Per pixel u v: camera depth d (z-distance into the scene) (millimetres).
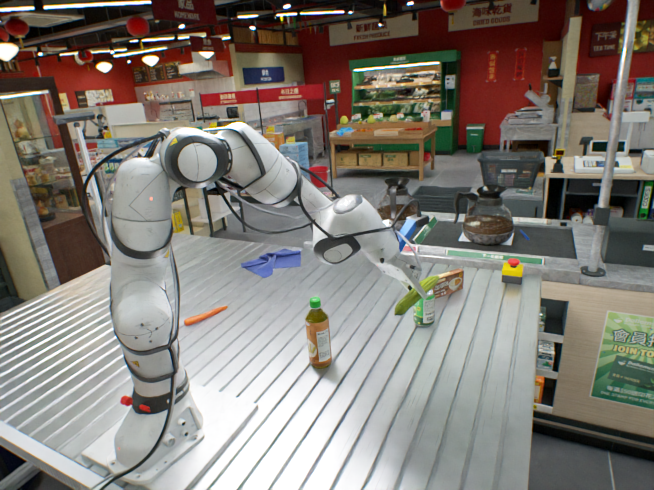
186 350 1347
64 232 3282
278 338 1355
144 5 6520
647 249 1644
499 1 7846
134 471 885
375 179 7179
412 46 8807
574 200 3585
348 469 878
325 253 1000
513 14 7822
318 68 9874
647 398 1679
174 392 881
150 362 869
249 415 1030
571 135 5453
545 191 3218
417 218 1087
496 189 2006
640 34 7101
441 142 8546
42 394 1186
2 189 2981
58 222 3266
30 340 1471
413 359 1199
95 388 1198
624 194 2997
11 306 3365
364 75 9370
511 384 1087
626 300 1589
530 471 1825
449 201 3709
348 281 1691
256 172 859
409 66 8863
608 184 1521
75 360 1331
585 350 1724
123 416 1083
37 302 1747
